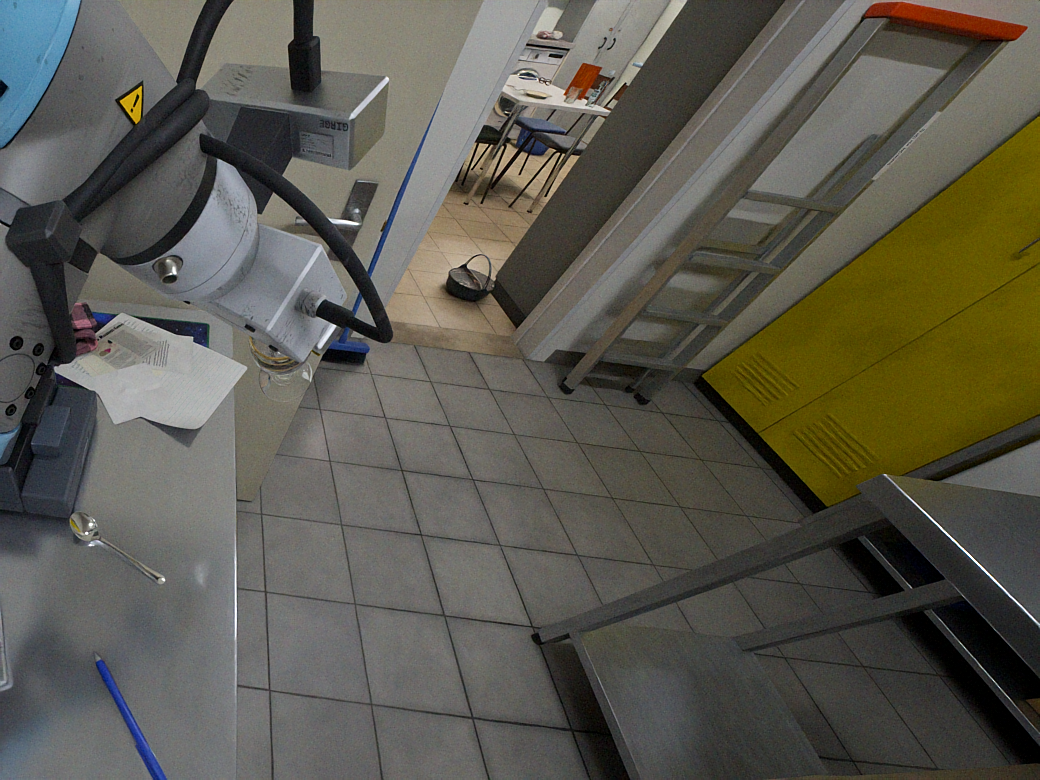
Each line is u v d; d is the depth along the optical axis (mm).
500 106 4474
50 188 118
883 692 1146
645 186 1575
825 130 1238
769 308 1706
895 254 1364
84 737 405
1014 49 994
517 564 1429
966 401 1187
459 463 1703
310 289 193
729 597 1346
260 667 1232
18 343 139
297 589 1377
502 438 1791
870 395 1410
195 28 132
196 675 440
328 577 1403
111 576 506
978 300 1174
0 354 138
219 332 801
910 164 1244
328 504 1578
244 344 1047
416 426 1827
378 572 1413
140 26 621
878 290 1405
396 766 1077
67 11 94
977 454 1122
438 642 1271
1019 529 544
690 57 1484
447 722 1138
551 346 2054
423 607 1339
